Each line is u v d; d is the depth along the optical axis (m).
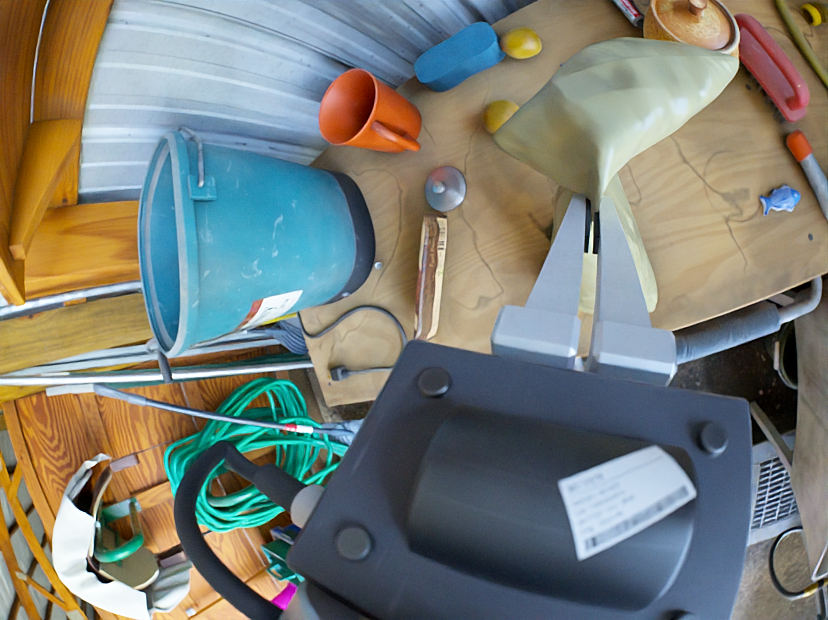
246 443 1.299
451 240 0.476
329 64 0.450
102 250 0.405
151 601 0.625
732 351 0.809
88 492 0.821
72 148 0.227
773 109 0.166
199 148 0.284
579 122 0.105
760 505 0.599
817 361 0.273
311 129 0.601
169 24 0.222
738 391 0.798
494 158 0.413
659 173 0.295
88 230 0.383
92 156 0.335
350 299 0.616
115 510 0.976
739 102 0.199
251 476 0.070
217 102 0.405
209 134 0.489
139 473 1.190
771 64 0.128
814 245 0.174
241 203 0.344
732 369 0.812
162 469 1.302
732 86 0.197
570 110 0.108
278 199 0.394
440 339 0.517
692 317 0.301
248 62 0.357
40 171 0.184
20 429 0.681
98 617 1.363
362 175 0.549
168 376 0.672
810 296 0.210
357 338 0.623
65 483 0.824
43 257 0.303
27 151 0.161
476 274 0.463
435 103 0.444
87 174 0.358
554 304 0.076
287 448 1.666
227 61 0.335
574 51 0.310
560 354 0.063
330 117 0.433
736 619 0.612
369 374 0.622
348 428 1.585
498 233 0.433
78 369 0.984
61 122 0.200
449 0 0.364
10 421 0.639
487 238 0.443
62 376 0.635
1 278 0.148
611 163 0.099
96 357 1.050
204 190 0.290
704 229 0.275
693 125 0.251
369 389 0.629
